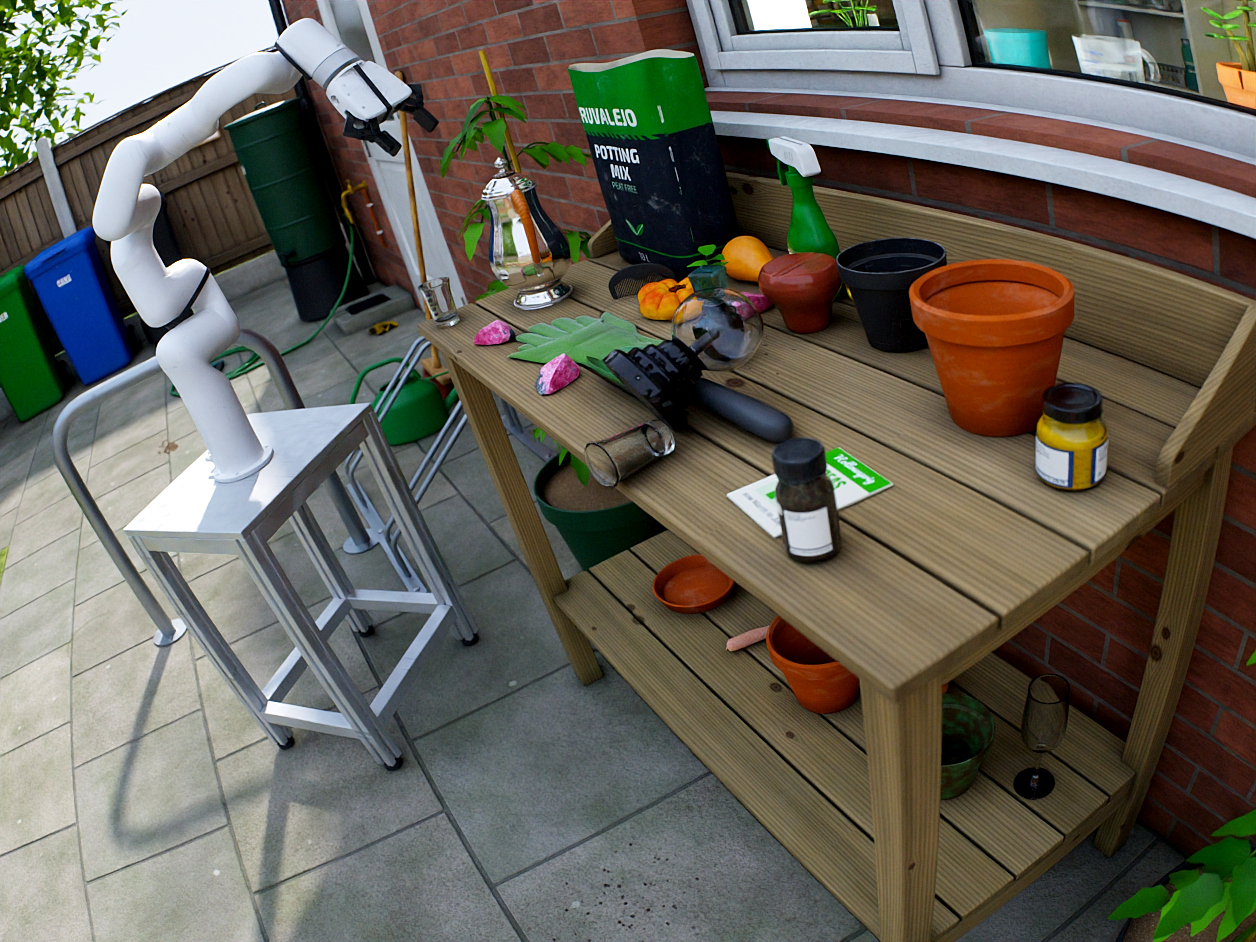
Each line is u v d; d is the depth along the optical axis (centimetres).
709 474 84.2
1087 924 109.5
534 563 164.7
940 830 107.8
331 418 167.4
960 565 65.6
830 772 121.1
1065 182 81.6
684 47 146.9
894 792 69.4
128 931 139.7
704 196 122.6
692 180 120.7
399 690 175.1
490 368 118.1
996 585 62.8
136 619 242.8
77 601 260.6
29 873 154.8
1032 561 63.9
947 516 71.0
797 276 100.1
